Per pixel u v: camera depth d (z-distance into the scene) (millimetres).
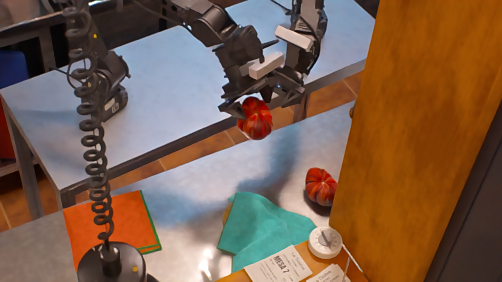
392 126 1319
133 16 2758
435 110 1194
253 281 1566
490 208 1201
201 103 2247
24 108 2190
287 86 1858
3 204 3072
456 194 1254
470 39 1068
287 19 2530
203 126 2187
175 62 2358
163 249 1909
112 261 1035
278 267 1599
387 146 1355
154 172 3230
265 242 1923
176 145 2169
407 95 1249
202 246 1922
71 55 769
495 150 1145
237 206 1967
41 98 2221
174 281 1850
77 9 725
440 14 1108
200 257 1900
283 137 2186
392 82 1275
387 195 1411
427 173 1271
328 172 2110
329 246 1616
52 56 2695
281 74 1856
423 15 1143
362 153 1442
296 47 1818
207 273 1876
